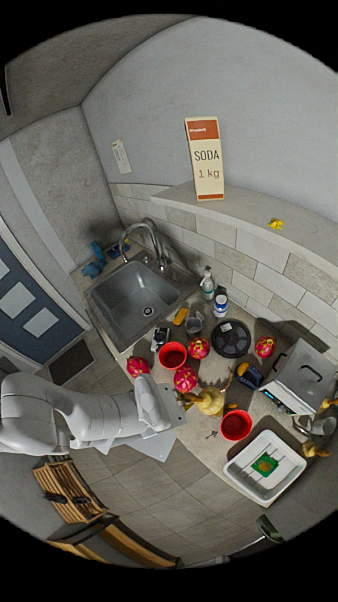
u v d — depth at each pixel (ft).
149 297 4.132
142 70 0.750
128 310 4.002
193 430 1.564
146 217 3.188
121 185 3.082
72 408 0.509
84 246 4.091
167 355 2.204
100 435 0.503
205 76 0.592
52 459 2.961
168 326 2.588
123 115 1.581
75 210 3.425
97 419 0.520
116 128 1.902
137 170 2.389
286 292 1.628
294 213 0.921
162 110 1.200
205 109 0.928
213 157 0.920
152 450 3.315
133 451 3.362
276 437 1.139
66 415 0.520
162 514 1.734
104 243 4.442
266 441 1.224
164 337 2.295
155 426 0.576
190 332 2.205
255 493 0.715
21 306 4.183
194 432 1.545
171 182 2.044
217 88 0.662
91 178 3.220
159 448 3.336
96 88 1.270
